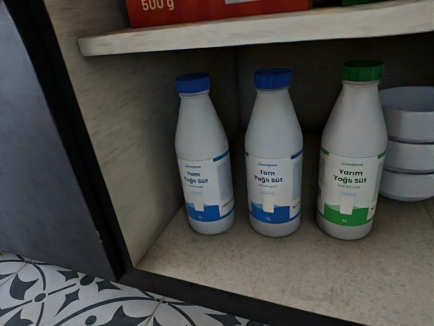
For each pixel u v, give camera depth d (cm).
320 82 71.5
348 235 42.2
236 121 80.6
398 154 44.5
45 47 29.0
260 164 39.3
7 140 35.5
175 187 52.1
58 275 59.4
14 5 26.3
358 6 24.1
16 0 26.5
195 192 43.1
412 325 31.5
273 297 36.2
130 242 41.6
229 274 39.9
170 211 51.2
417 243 41.0
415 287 35.2
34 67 28.3
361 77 33.3
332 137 37.3
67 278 58.4
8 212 44.2
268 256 41.9
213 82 63.6
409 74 64.2
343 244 42.4
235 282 38.7
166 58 45.9
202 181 41.8
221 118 69.9
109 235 40.3
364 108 34.6
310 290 36.5
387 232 43.4
